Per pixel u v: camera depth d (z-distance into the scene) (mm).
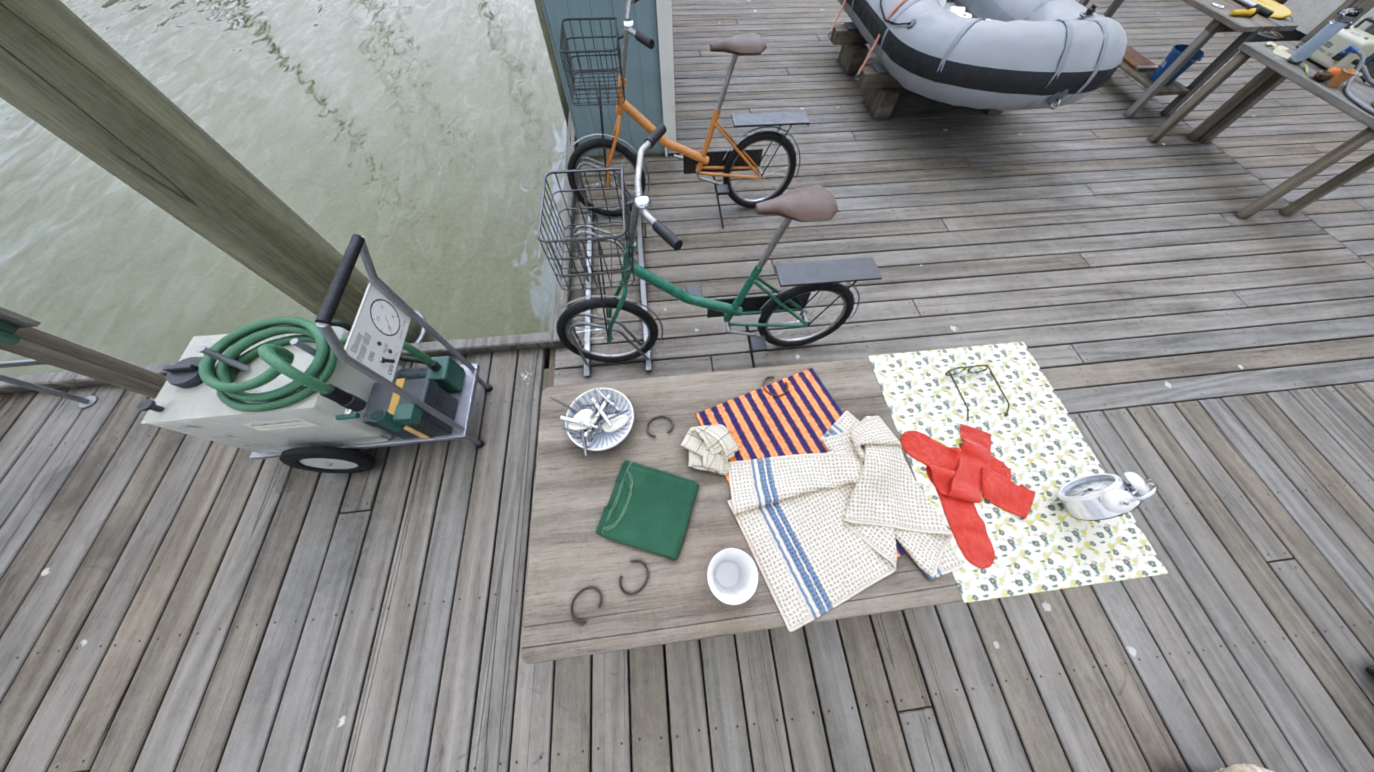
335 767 1239
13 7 862
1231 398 1959
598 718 1310
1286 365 2066
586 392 876
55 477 1651
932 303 2218
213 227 1292
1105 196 2722
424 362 1503
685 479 836
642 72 2358
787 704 1339
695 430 842
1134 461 1787
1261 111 3327
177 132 1133
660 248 2383
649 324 1705
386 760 1257
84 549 1522
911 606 735
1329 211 2693
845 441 880
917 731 1312
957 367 953
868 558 767
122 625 1406
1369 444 1855
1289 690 1387
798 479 828
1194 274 2374
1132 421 1886
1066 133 3096
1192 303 2260
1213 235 2550
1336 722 1347
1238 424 1891
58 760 1232
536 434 1797
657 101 2512
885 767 1266
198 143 1180
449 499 1642
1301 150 3051
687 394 940
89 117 1001
